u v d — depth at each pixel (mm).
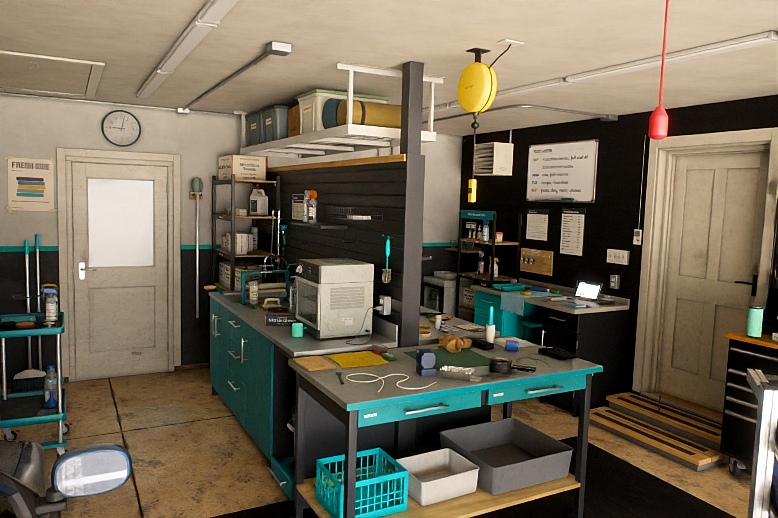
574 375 3107
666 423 4463
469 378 2847
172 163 5630
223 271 5699
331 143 4589
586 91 4106
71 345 5374
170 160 5604
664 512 3412
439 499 3011
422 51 3141
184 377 5639
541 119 5541
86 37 3067
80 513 3218
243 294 4535
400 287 3505
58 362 3742
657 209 4848
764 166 4226
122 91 4704
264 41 3037
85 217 5341
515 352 3434
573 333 4871
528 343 3660
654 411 4583
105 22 2782
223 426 4482
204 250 5849
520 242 6285
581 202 5514
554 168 5816
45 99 5094
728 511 3454
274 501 3407
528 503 3466
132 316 5613
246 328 4086
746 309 4356
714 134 4373
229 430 4409
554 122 5718
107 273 5471
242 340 4041
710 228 4588
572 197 5617
